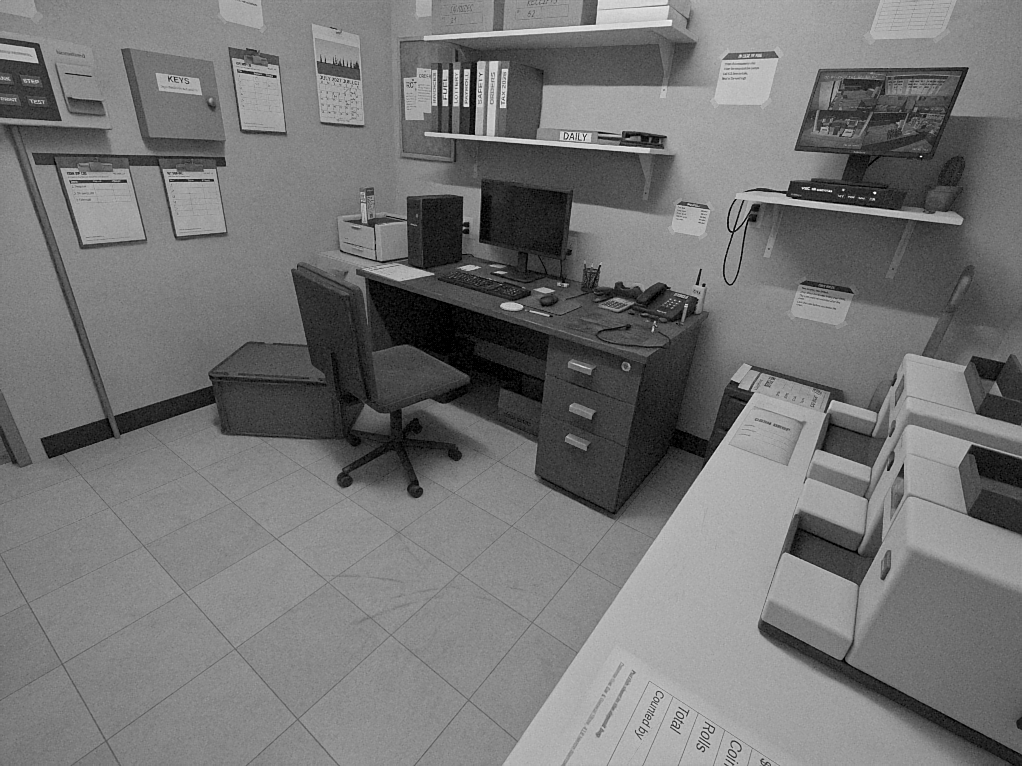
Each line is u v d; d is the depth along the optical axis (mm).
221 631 1443
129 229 2059
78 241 1956
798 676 478
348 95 2644
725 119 1942
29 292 1886
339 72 2566
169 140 2092
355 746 1198
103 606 1489
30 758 1130
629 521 1995
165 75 1947
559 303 2091
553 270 2625
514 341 2785
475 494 2079
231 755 1163
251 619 1484
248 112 2283
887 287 1809
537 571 1728
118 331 2158
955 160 1532
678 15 1805
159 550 1695
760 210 1965
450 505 2006
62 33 1745
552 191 2205
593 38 1987
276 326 2751
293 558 1704
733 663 485
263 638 1432
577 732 418
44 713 1216
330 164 2710
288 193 2572
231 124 2261
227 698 1277
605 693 449
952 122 1577
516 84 2181
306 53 2428
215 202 2288
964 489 477
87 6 1774
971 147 1570
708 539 640
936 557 399
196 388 2503
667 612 534
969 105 1543
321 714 1258
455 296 2091
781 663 489
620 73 2116
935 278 1722
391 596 1593
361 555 1738
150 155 2052
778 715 443
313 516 1895
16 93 1636
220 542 1746
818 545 618
